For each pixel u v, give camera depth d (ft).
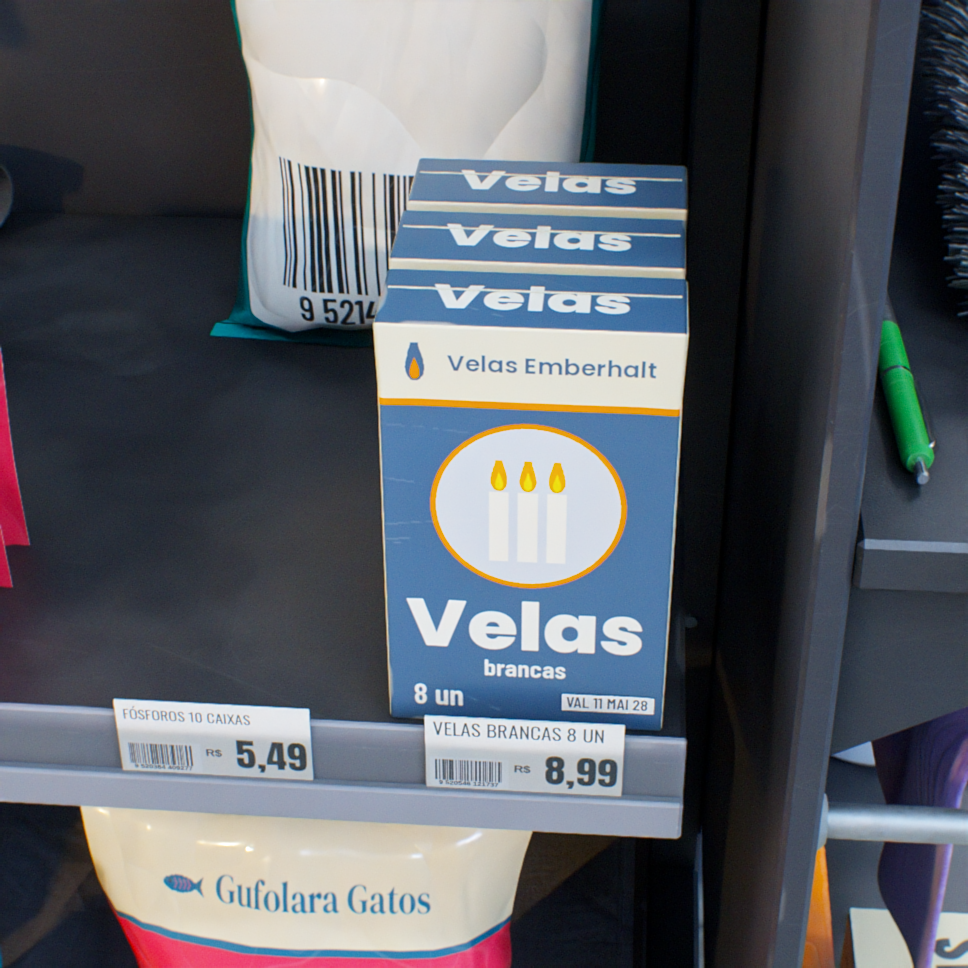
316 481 2.534
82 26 3.046
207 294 2.973
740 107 2.943
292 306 2.766
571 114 2.577
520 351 1.870
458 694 2.107
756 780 2.438
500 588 2.025
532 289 1.921
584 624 2.042
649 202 2.089
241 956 2.571
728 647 3.151
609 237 2.018
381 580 2.351
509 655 2.073
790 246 2.262
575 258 1.977
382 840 2.532
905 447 1.933
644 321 1.865
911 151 2.609
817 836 2.054
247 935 2.562
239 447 2.604
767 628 2.369
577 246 2.000
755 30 2.875
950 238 2.210
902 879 2.452
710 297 3.122
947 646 1.939
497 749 2.103
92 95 3.108
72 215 3.211
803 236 2.097
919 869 2.393
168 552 2.401
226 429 2.643
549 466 1.938
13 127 3.150
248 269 2.795
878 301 1.701
